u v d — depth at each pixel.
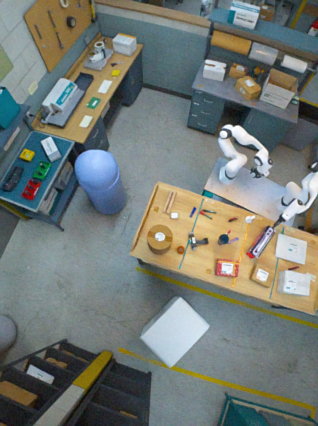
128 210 3.327
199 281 2.888
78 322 2.854
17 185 2.449
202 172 3.557
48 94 2.724
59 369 1.915
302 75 2.852
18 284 2.948
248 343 2.864
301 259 2.302
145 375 2.610
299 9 3.799
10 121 2.147
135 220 3.289
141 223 2.313
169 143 3.685
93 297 2.958
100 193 2.629
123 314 2.915
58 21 2.353
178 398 2.636
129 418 1.519
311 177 2.142
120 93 3.617
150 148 3.642
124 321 2.890
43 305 2.890
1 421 1.186
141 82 3.799
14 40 1.971
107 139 3.342
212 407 2.615
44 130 2.676
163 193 2.493
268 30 2.334
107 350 2.772
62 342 2.672
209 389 2.680
